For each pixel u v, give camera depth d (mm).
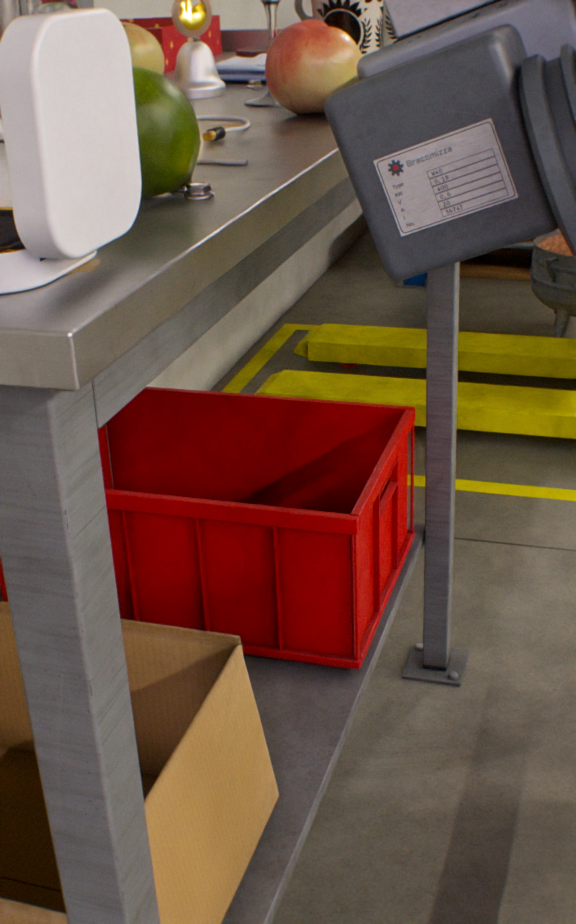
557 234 3214
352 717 1336
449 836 1476
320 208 856
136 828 609
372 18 978
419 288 3766
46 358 435
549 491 2377
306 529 1328
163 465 1758
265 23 3150
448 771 1595
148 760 1226
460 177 567
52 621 530
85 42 459
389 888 1398
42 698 553
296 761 1254
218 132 816
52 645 537
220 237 572
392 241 593
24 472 499
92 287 482
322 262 3947
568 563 2105
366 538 1402
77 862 598
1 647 1222
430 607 1764
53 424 484
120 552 1435
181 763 978
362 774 1598
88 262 518
